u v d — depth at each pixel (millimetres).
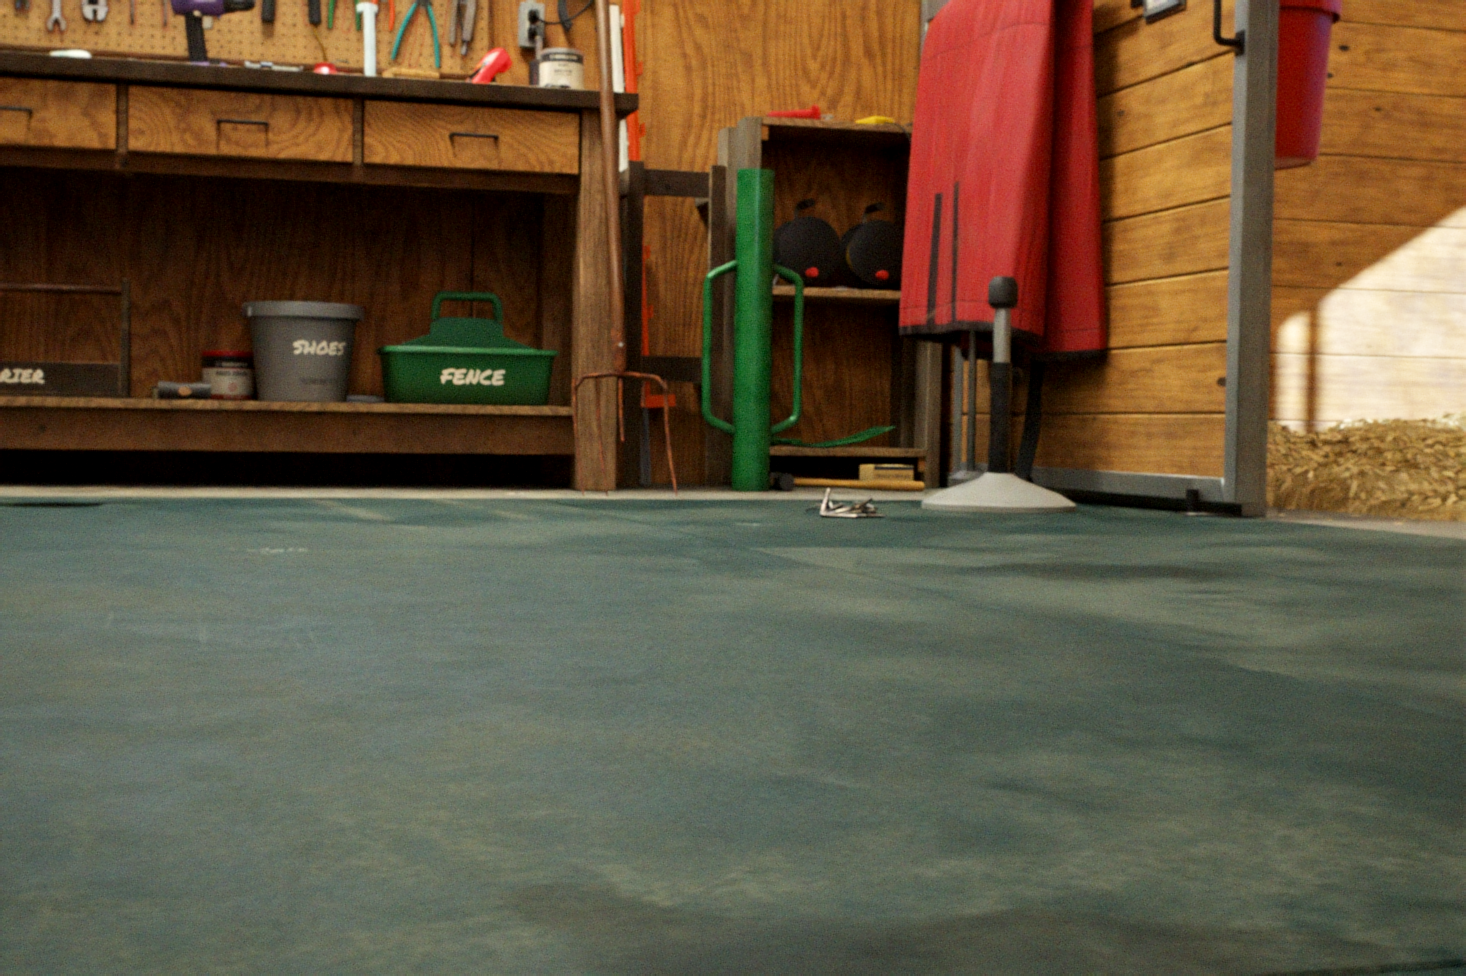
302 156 4089
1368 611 1692
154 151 4008
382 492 4020
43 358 4493
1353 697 1141
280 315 4221
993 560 2264
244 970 543
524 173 4376
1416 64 5514
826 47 5008
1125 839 736
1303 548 2595
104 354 4531
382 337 4713
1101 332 3894
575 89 4220
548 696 1092
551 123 4237
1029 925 606
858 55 5034
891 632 1459
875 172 5060
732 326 4870
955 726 1006
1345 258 5472
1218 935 598
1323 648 1397
